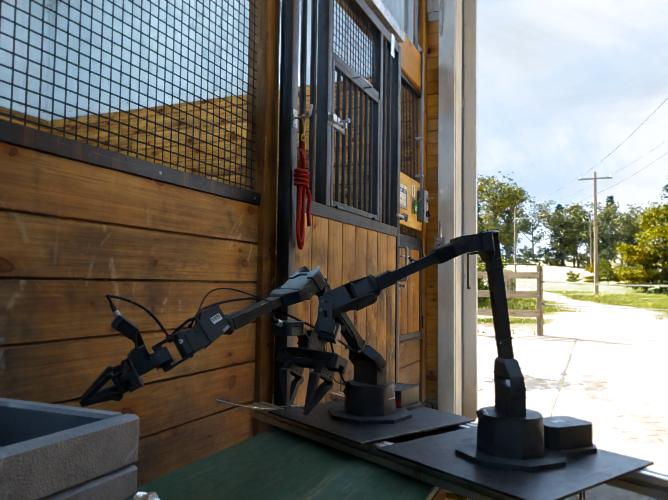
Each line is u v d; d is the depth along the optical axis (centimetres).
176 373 160.3
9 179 115.4
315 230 222.9
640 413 439.0
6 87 512.0
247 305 193.7
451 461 111.0
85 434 37.4
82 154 131.0
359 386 145.1
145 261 149.8
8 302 114.9
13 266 115.9
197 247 169.5
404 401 155.9
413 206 369.7
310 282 133.5
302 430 145.6
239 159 462.2
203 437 171.2
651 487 107.5
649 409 454.2
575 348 904.7
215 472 117.2
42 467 34.5
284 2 208.6
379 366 146.1
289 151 204.0
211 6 482.3
